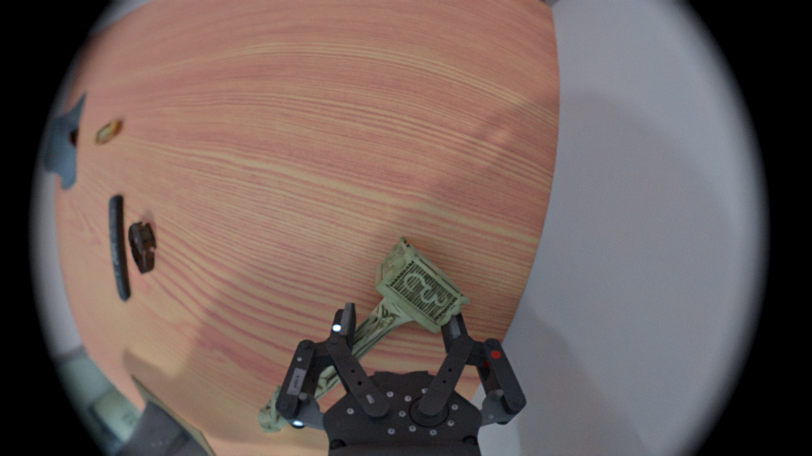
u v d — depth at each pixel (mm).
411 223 209
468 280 218
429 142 200
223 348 220
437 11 178
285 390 102
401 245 200
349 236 208
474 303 222
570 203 176
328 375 182
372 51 185
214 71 174
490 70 191
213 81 176
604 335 102
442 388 108
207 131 186
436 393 103
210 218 200
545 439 103
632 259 96
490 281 219
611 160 124
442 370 119
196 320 214
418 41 185
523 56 189
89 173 161
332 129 195
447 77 192
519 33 183
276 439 248
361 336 167
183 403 240
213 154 191
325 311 217
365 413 95
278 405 92
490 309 223
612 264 114
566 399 109
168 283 206
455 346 141
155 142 179
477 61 190
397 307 164
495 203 210
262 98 186
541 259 206
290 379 110
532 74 192
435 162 203
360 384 113
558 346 145
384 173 202
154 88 163
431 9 178
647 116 78
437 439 83
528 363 173
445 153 202
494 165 205
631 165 102
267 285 211
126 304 207
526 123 200
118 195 172
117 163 172
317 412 99
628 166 105
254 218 202
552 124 201
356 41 182
